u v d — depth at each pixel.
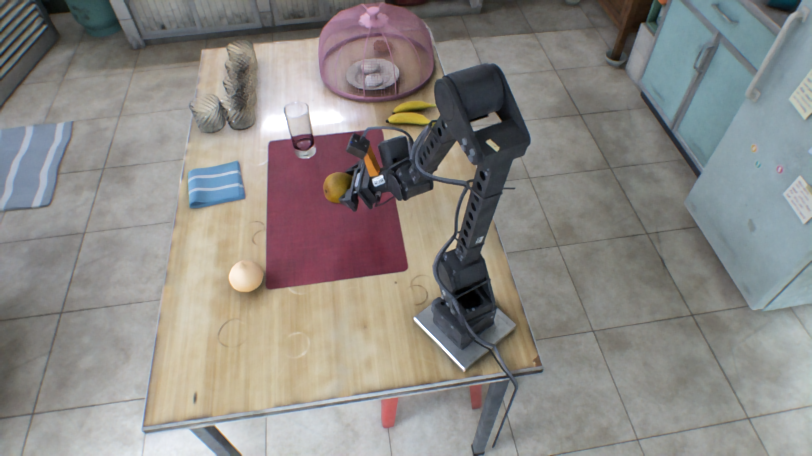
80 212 2.321
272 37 3.206
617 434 1.699
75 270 2.123
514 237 2.214
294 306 1.153
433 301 1.066
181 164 2.508
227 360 1.074
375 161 1.158
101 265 2.138
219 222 1.306
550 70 2.966
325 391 1.031
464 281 0.973
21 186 2.417
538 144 2.577
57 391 1.801
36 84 2.932
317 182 1.388
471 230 0.853
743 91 2.008
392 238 1.268
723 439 1.683
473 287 0.988
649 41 2.677
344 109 1.581
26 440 1.694
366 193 1.175
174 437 1.703
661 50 2.498
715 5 2.066
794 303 1.926
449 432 1.709
